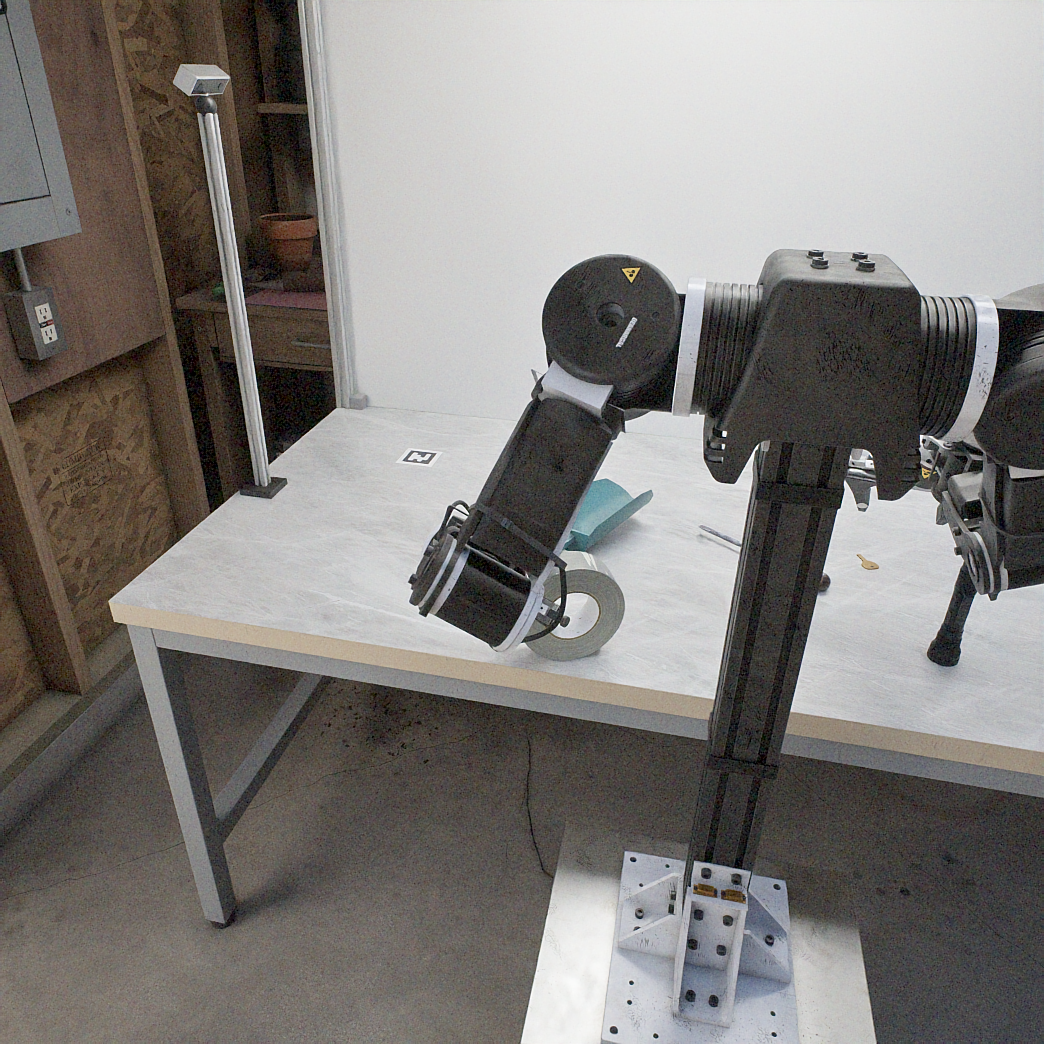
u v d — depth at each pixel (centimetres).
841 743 96.1
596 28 134.3
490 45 139.0
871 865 160.4
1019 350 54.5
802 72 130.7
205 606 110.9
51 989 136.5
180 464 208.5
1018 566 69.2
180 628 110.8
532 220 151.0
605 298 58.9
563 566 58.8
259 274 209.1
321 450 156.4
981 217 134.6
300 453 155.0
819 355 54.9
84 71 157.5
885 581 118.9
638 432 166.0
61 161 142.1
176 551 123.2
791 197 139.5
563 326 58.9
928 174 133.4
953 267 139.0
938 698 96.7
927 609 112.8
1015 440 56.7
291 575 117.9
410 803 172.1
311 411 250.3
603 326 58.4
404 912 149.9
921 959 143.5
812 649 104.6
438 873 157.3
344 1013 133.8
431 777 178.5
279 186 219.4
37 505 159.9
